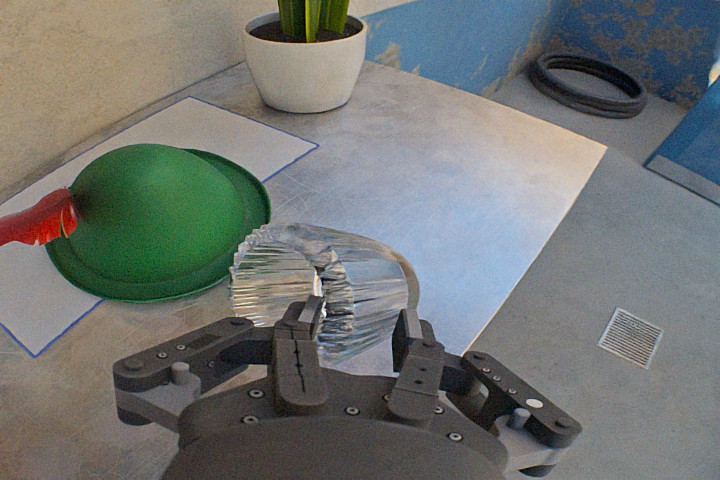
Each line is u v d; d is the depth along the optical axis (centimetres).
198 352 12.8
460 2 109.2
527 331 128.1
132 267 36.0
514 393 13.1
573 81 228.0
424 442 7.0
